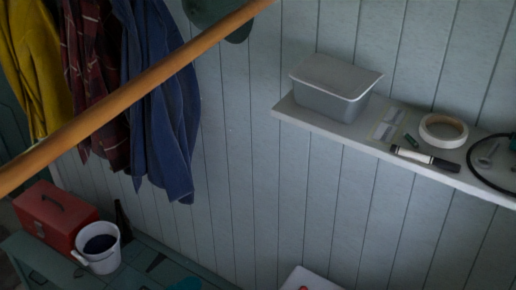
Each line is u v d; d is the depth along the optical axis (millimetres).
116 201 2241
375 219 1394
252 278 1947
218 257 2006
